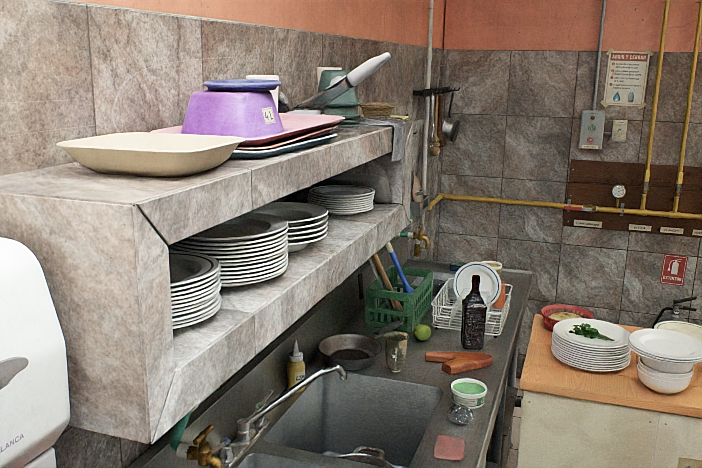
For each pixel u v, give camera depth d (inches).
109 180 37.24
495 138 150.56
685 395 79.09
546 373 84.40
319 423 85.03
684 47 134.13
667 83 136.62
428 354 86.93
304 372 78.47
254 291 48.75
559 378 83.08
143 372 33.64
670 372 77.34
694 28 132.79
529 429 84.05
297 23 75.58
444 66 150.67
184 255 45.83
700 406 76.53
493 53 146.56
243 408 69.59
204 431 52.40
